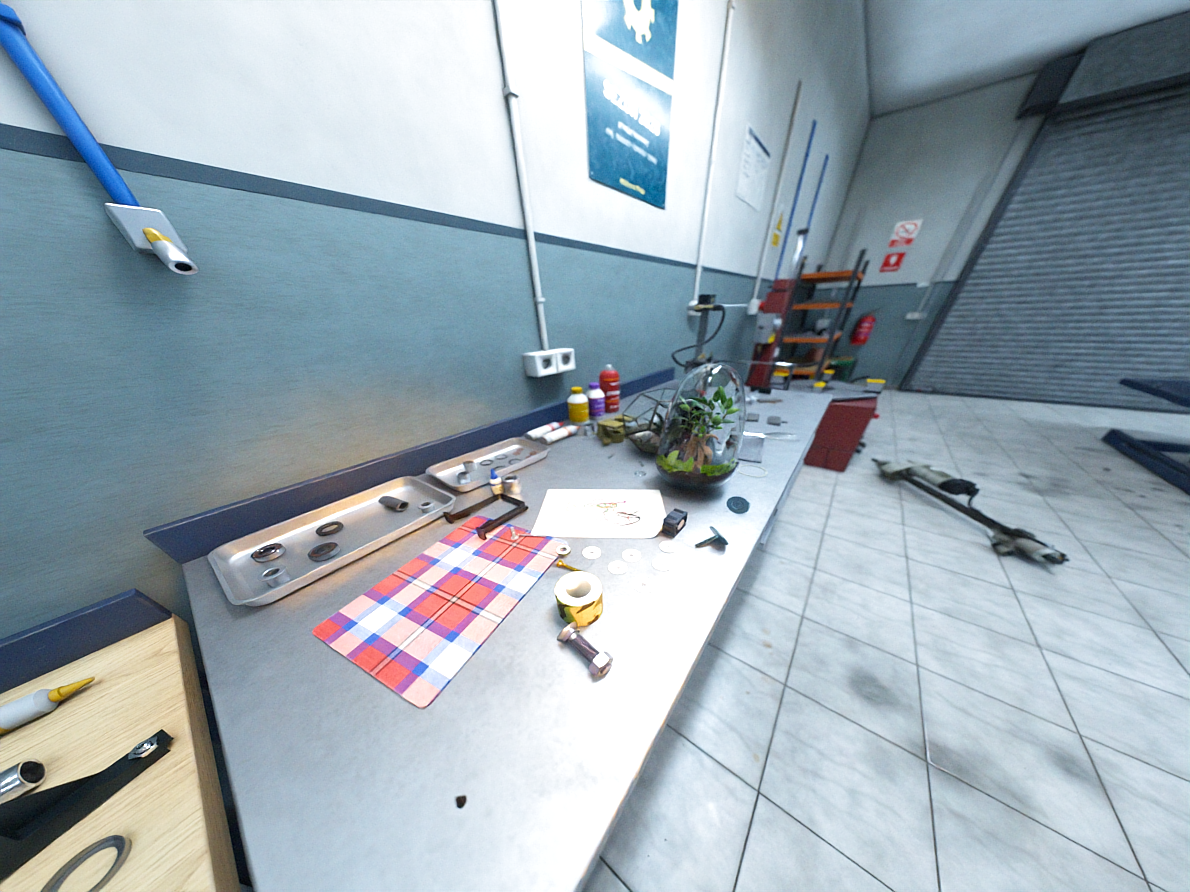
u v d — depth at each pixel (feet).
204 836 0.885
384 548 1.576
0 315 1.070
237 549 1.554
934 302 11.527
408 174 1.774
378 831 0.704
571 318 3.095
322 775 0.794
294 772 0.802
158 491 1.462
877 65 8.052
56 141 1.047
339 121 1.511
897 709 2.880
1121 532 4.912
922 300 11.631
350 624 1.175
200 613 1.256
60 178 1.071
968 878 2.028
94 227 1.143
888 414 10.421
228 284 1.418
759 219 5.944
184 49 1.162
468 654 1.056
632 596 1.261
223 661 1.073
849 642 3.464
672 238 3.963
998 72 8.460
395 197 1.764
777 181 6.002
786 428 2.925
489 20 1.823
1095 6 6.623
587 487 2.059
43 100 0.994
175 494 1.505
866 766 2.533
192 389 1.439
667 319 4.542
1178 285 8.688
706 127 3.740
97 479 1.325
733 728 2.791
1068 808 2.290
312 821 0.722
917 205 10.680
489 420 2.751
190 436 1.481
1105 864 2.060
